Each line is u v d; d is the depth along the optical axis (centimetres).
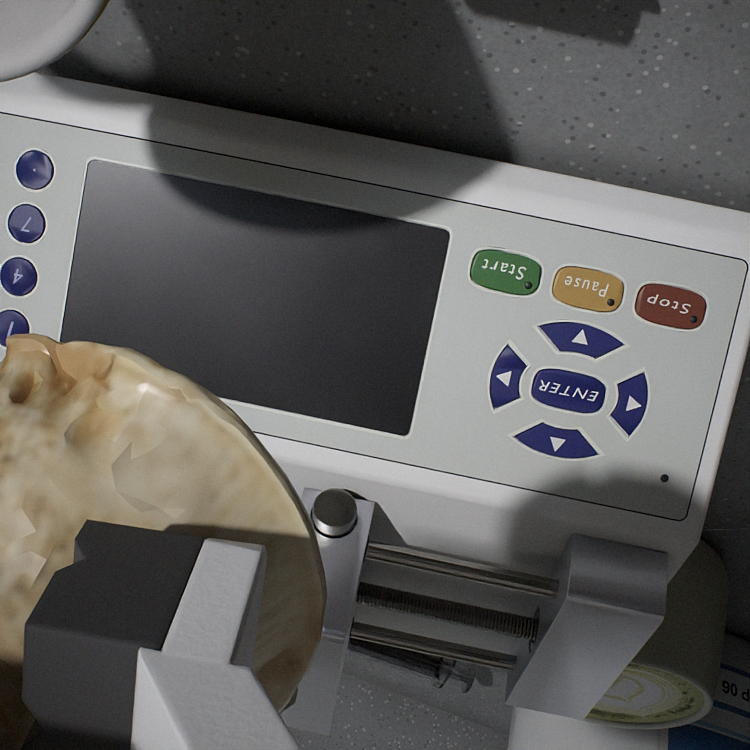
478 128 31.9
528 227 31.1
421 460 32.3
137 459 9.6
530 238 31.2
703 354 31.3
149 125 31.5
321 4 29.4
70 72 33.2
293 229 31.6
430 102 31.5
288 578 10.5
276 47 30.9
